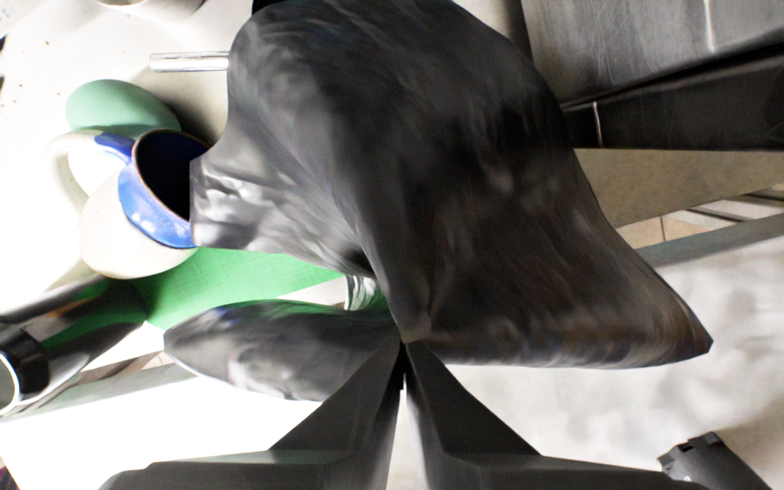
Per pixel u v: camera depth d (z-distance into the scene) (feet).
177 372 1.240
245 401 1.156
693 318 0.776
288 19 0.567
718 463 1.019
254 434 1.182
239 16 0.993
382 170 0.430
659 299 0.712
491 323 0.464
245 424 1.175
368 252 0.396
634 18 0.497
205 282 1.161
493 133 0.638
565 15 0.673
